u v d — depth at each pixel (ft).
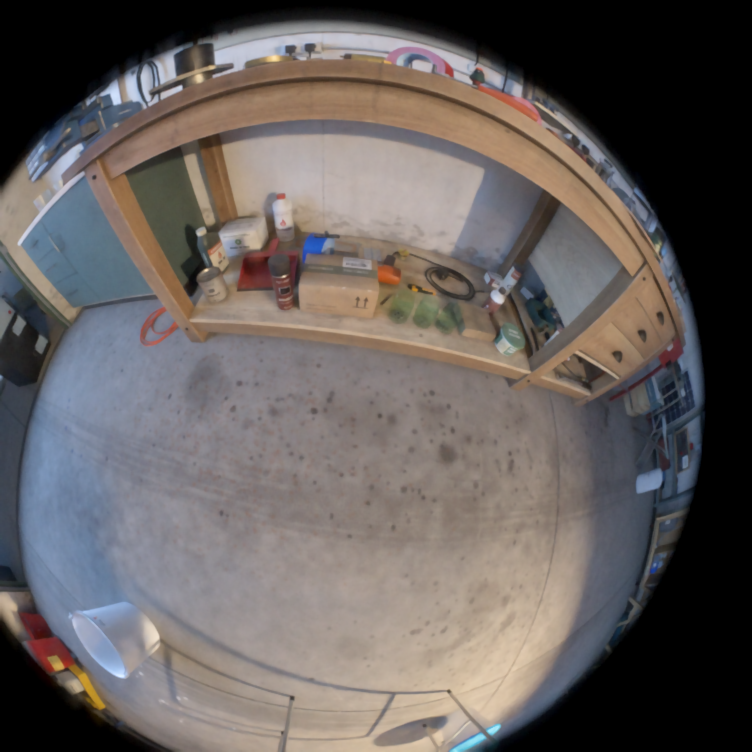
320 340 2.751
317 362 2.931
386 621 1.810
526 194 1.504
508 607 1.655
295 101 0.499
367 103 0.480
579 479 2.207
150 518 2.212
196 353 3.017
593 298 1.201
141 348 3.098
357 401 2.742
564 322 1.785
